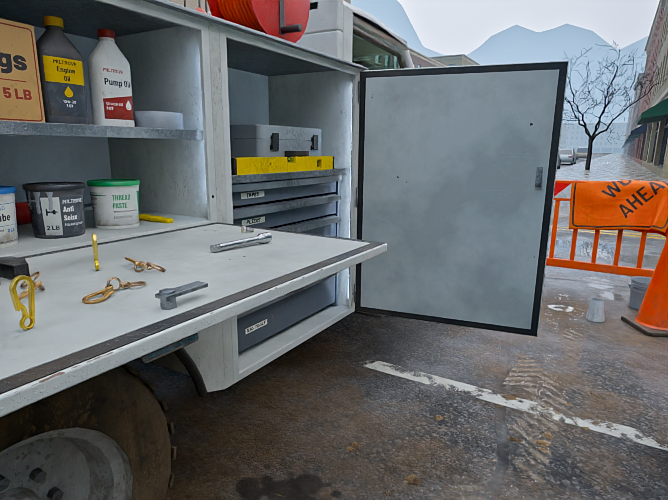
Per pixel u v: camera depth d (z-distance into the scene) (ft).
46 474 3.676
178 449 6.456
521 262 6.048
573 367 9.034
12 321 1.848
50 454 3.752
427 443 6.650
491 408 7.569
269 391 8.017
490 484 5.845
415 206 6.399
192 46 4.187
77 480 3.979
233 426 7.001
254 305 2.227
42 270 2.602
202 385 4.446
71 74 3.394
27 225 3.987
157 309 2.002
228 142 4.427
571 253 14.412
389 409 7.506
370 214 6.655
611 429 7.035
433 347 9.872
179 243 3.368
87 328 1.786
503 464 6.220
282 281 2.451
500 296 6.232
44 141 4.509
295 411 7.418
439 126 6.072
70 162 4.748
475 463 6.238
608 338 10.453
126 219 3.874
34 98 3.191
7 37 3.004
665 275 10.665
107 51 3.623
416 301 6.672
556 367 9.026
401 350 9.708
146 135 3.780
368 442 6.657
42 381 1.406
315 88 6.783
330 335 10.443
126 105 3.804
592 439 6.785
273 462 6.212
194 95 4.283
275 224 5.604
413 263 6.573
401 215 6.495
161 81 4.471
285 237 3.638
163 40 4.358
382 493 5.676
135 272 2.583
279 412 7.385
